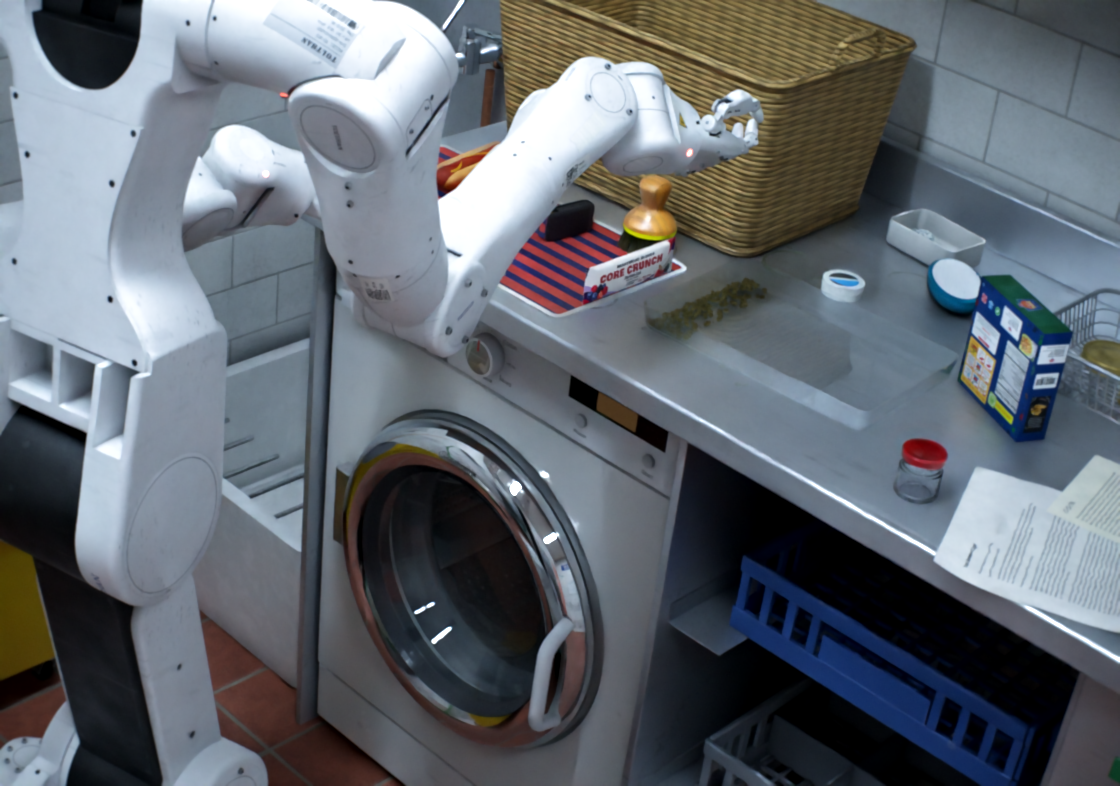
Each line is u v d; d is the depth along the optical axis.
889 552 1.697
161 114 1.374
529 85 2.290
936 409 1.896
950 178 2.283
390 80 1.299
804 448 1.798
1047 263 2.216
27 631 2.582
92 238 1.423
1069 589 1.626
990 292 1.876
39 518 1.509
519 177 1.629
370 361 2.338
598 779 2.258
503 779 2.406
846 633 1.946
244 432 3.126
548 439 2.132
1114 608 1.605
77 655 1.684
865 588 2.438
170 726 1.715
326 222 1.406
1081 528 1.720
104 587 1.514
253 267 3.054
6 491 1.521
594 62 1.717
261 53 1.299
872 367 1.962
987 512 1.728
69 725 1.809
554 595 2.139
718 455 1.822
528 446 2.162
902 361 1.982
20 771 2.003
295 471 3.249
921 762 2.275
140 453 1.463
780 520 2.167
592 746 2.247
